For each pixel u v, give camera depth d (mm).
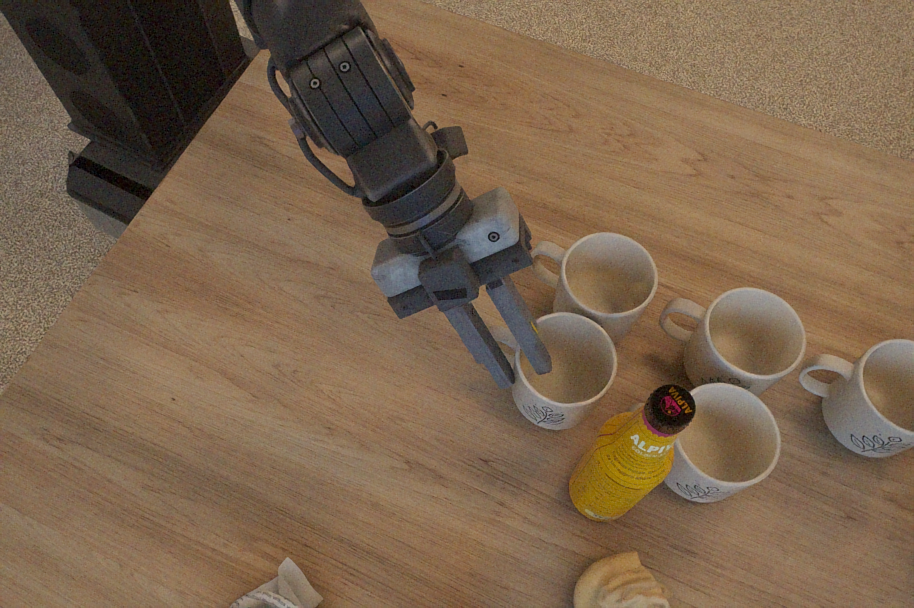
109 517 630
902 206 771
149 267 738
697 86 1836
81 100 1317
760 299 639
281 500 637
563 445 658
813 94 1825
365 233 756
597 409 673
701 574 610
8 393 679
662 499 637
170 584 607
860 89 1832
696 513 632
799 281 732
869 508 634
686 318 714
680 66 1865
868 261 742
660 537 623
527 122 820
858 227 759
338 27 492
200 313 716
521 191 779
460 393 680
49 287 1586
